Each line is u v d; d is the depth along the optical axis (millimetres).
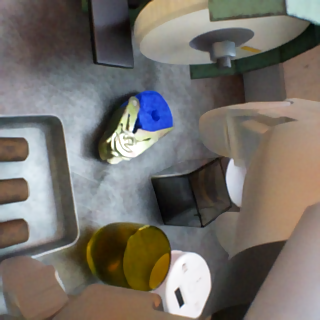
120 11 386
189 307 517
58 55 440
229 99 690
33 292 94
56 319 82
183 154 586
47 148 416
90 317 80
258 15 307
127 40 390
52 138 417
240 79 722
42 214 407
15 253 377
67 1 455
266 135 91
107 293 88
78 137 451
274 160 74
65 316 82
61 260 423
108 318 79
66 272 426
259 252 50
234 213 190
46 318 83
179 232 566
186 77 606
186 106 600
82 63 464
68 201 412
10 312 96
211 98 650
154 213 532
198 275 536
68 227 418
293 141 79
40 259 405
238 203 581
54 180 419
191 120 607
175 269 504
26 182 373
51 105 429
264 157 77
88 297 88
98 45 363
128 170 504
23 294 94
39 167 408
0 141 358
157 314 77
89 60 471
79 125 454
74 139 447
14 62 401
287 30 404
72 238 409
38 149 409
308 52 687
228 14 306
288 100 145
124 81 510
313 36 415
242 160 155
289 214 58
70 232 416
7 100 393
